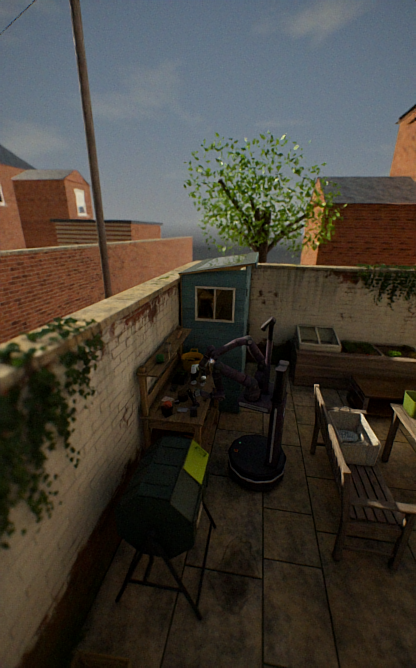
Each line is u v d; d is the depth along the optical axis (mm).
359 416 3092
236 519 2580
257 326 5374
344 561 2269
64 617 1681
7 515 1156
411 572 2205
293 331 5303
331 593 2066
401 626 1901
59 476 1547
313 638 1836
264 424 3855
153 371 2424
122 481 2340
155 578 2133
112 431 2112
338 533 2193
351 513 2185
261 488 2788
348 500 2041
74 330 1531
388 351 4882
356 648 1795
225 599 2020
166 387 3024
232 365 3799
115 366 2085
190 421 2498
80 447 1721
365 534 2476
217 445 3461
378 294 4819
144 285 2937
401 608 1992
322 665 1722
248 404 2589
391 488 2928
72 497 1677
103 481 2027
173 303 3409
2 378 1111
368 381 4122
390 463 3246
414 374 4470
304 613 1955
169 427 2566
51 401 1335
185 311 3636
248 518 2592
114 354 2054
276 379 2520
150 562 1717
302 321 5212
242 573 2175
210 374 3280
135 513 1714
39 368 1344
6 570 1240
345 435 2960
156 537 1761
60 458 1546
